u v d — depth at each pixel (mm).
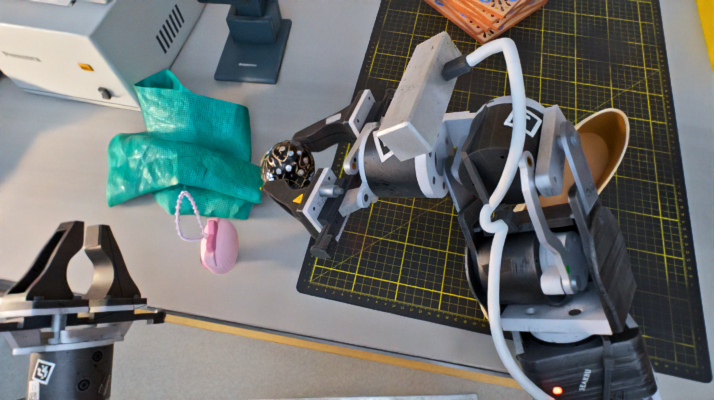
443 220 526
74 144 596
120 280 379
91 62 531
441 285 489
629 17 684
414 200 540
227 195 528
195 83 643
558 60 644
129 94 578
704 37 667
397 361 1111
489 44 241
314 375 1282
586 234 253
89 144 595
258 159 578
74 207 550
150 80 572
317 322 477
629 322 279
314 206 306
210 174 499
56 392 312
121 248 522
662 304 474
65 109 625
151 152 509
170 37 636
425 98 246
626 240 510
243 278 502
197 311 485
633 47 654
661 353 451
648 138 576
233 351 1319
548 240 244
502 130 265
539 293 279
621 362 268
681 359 448
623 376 272
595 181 476
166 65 639
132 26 554
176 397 1262
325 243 297
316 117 609
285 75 647
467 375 1093
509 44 234
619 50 651
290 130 600
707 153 569
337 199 317
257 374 1287
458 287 487
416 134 235
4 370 1306
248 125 572
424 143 238
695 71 635
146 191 520
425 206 536
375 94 621
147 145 511
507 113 273
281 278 501
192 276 504
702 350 451
